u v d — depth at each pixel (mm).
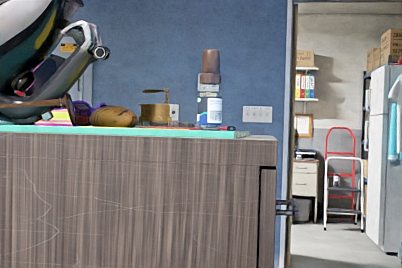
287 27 3938
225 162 635
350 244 5423
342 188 6264
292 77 4066
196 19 4021
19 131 667
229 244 636
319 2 3955
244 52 3982
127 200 650
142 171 647
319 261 4669
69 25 821
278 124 3962
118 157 650
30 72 860
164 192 644
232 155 634
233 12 3987
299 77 6851
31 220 665
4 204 669
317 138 7120
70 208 659
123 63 4094
